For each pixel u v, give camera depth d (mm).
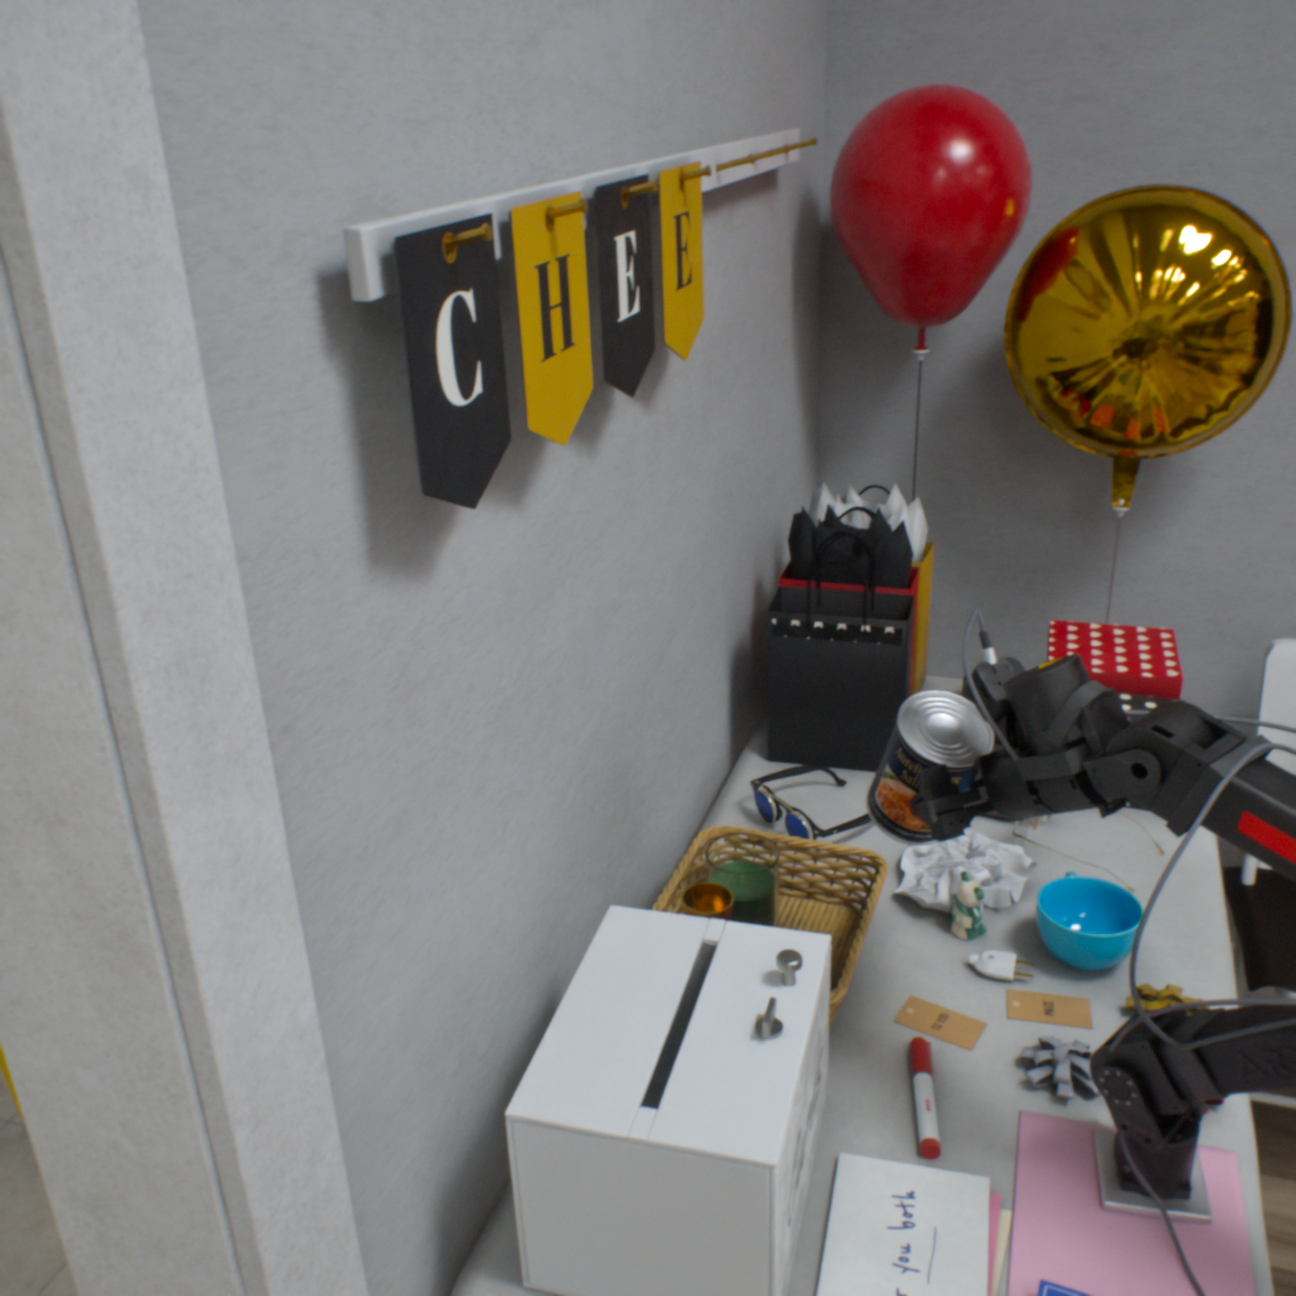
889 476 2152
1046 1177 1068
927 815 1034
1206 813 858
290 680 742
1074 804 978
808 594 1609
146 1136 718
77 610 575
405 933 911
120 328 558
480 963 1041
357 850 834
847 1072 1190
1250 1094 1908
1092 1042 1214
